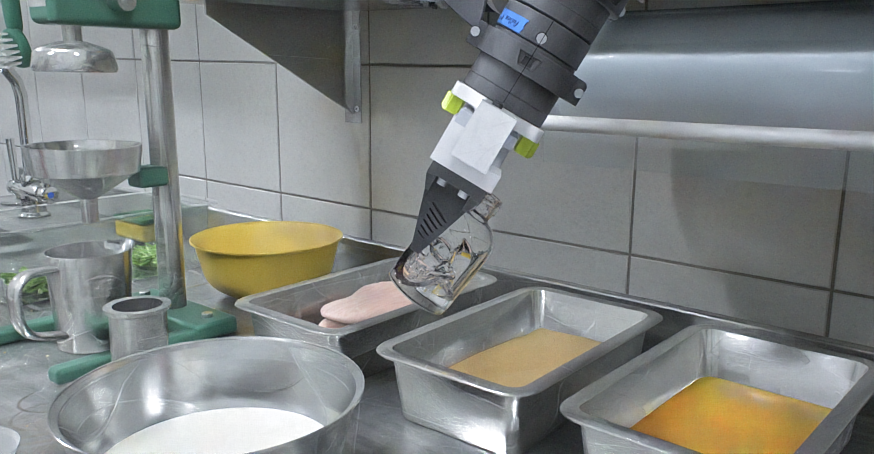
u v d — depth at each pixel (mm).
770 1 731
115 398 593
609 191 866
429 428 669
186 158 1396
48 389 753
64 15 775
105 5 803
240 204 1315
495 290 959
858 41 493
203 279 1124
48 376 767
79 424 553
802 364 687
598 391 592
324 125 1151
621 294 854
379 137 1082
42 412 705
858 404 579
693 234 812
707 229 802
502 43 454
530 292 848
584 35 458
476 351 776
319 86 1049
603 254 883
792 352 691
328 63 1055
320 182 1176
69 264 809
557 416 658
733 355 723
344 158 1134
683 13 581
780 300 767
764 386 708
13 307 783
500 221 969
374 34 1057
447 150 439
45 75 1682
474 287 857
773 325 775
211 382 642
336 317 801
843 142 481
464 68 969
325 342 732
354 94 1095
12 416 698
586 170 880
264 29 970
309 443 495
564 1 447
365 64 1079
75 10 782
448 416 648
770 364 703
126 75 1479
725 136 526
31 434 665
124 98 1497
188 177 1404
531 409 617
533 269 949
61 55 774
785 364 695
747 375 716
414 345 704
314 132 1167
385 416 694
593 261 893
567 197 902
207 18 1291
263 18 967
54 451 636
